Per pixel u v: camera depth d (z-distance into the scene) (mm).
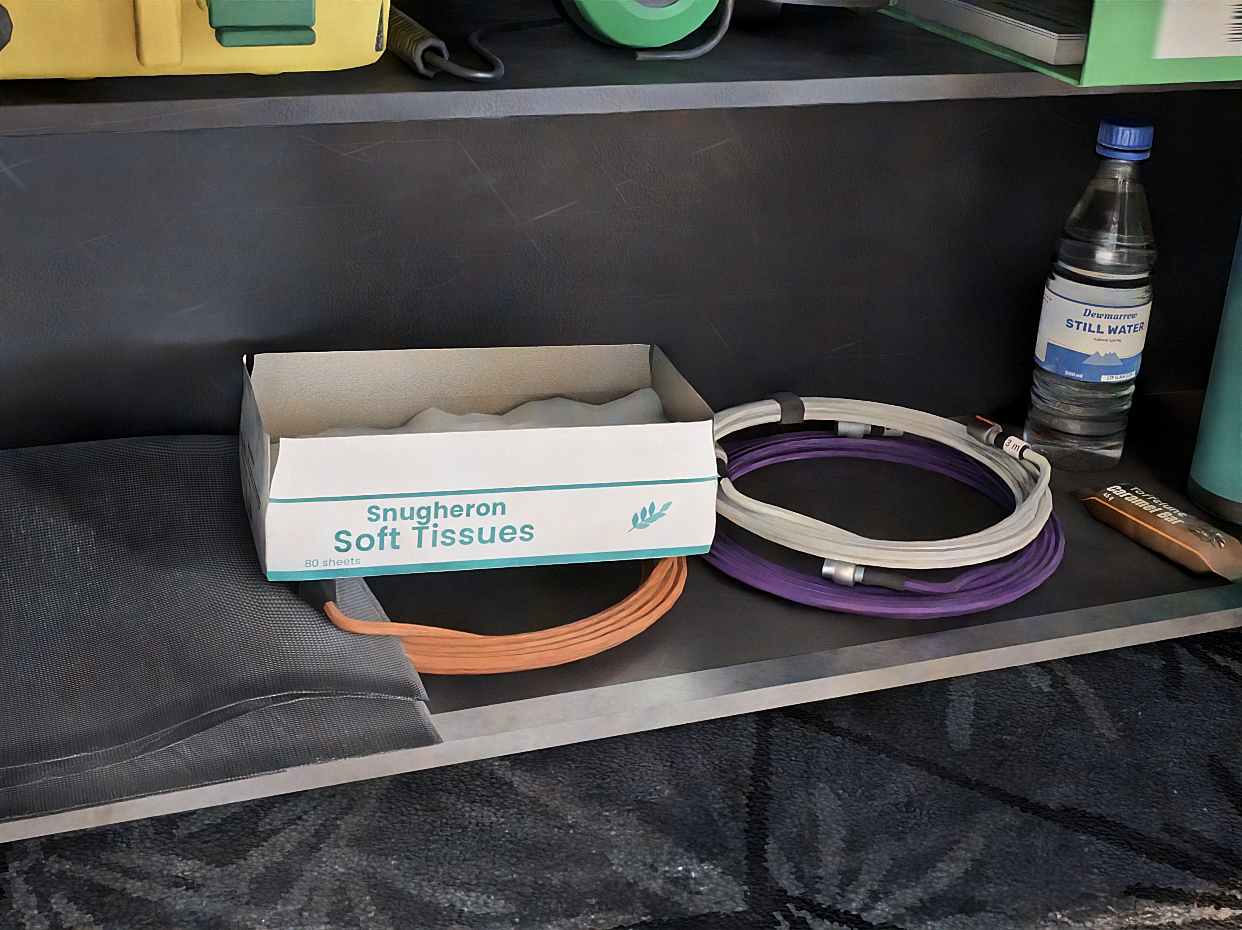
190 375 1000
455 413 991
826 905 956
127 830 981
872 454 1137
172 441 971
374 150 988
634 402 1000
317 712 831
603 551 919
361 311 1023
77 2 666
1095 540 1052
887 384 1184
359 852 975
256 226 980
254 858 965
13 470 935
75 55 674
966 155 1135
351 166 987
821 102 792
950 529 1055
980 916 954
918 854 1001
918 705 1145
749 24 886
